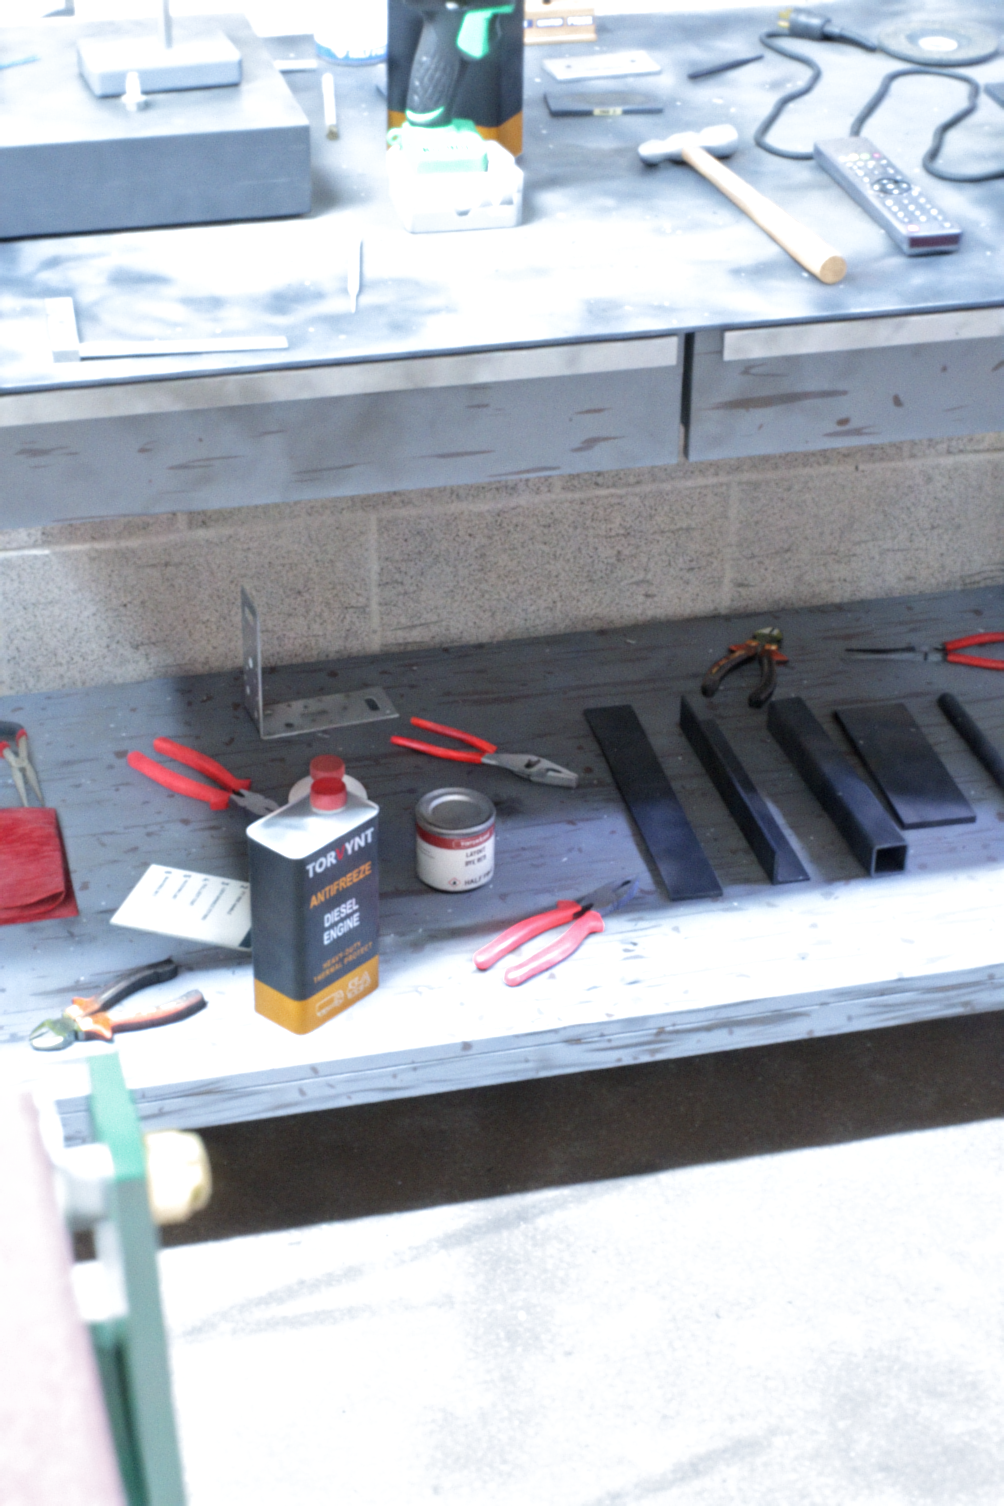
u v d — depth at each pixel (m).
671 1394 2.434
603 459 2.223
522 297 2.180
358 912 2.486
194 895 2.667
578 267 2.233
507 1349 2.477
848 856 2.749
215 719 2.944
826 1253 2.589
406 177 2.273
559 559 3.115
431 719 2.952
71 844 2.743
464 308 2.160
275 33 2.727
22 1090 0.698
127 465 2.123
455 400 2.163
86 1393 0.580
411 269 2.223
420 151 2.259
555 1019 2.521
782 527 3.166
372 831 2.458
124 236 2.272
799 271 2.234
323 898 2.438
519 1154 2.700
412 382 2.117
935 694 3.014
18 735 2.883
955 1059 2.836
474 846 2.659
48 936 2.613
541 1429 2.396
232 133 2.252
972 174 2.406
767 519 3.155
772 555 3.182
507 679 3.024
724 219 2.326
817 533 3.181
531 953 2.604
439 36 2.229
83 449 2.107
